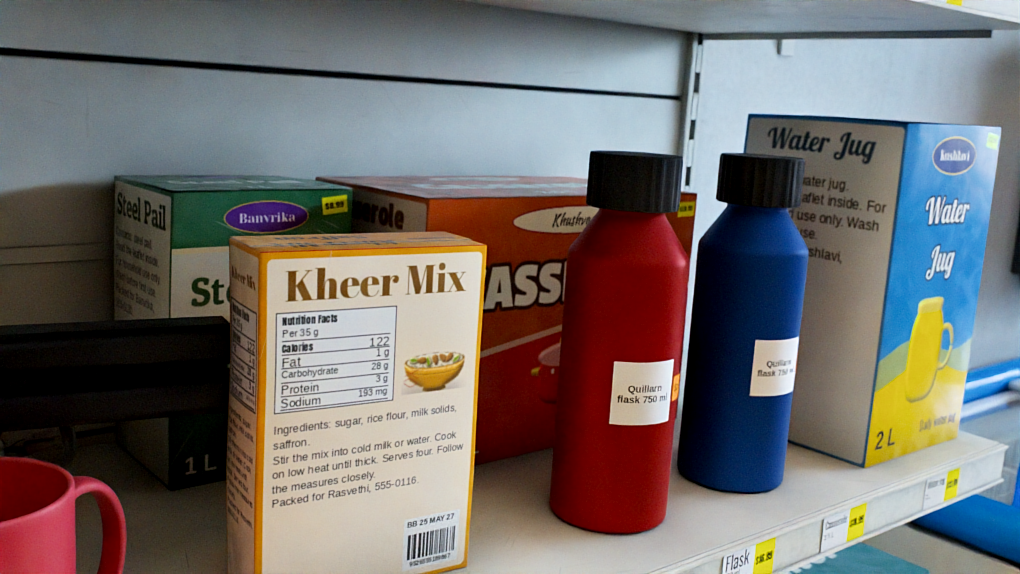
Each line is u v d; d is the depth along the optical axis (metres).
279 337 0.495
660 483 0.644
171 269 0.640
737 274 0.695
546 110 0.975
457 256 0.540
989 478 0.860
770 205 0.692
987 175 0.829
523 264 0.738
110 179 0.725
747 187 0.694
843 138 0.781
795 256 0.695
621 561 0.602
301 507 0.517
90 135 0.711
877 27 0.892
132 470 0.697
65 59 0.694
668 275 0.614
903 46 1.393
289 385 0.502
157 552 0.579
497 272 0.724
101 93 0.711
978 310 1.676
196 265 0.649
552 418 0.786
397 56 0.859
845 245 0.785
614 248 0.613
